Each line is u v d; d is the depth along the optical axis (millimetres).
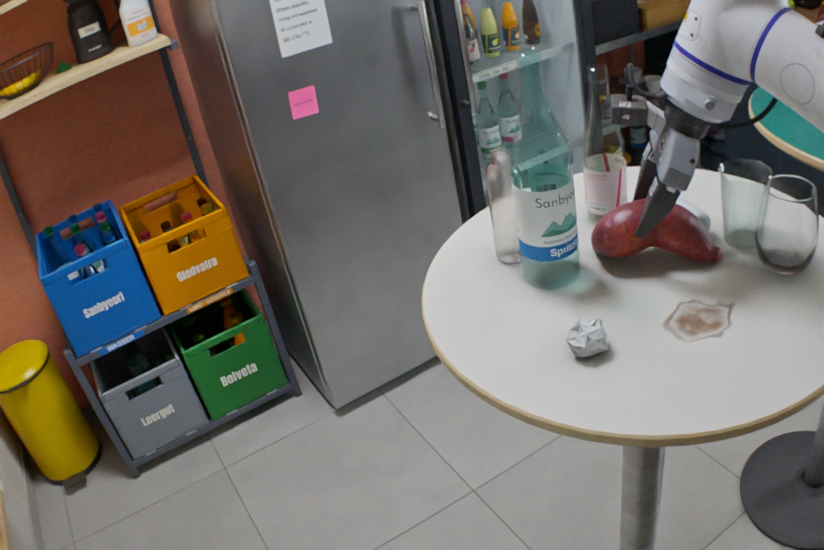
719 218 953
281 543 1979
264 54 1763
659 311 810
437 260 993
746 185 1017
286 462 2259
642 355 753
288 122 1877
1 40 1882
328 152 1976
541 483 2003
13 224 2152
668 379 714
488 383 765
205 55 1928
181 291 2133
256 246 2392
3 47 1896
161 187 2401
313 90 1875
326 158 1980
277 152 1895
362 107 1974
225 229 2132
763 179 3070
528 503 1952
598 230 877
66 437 2250
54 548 2053
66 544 2065
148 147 2319
